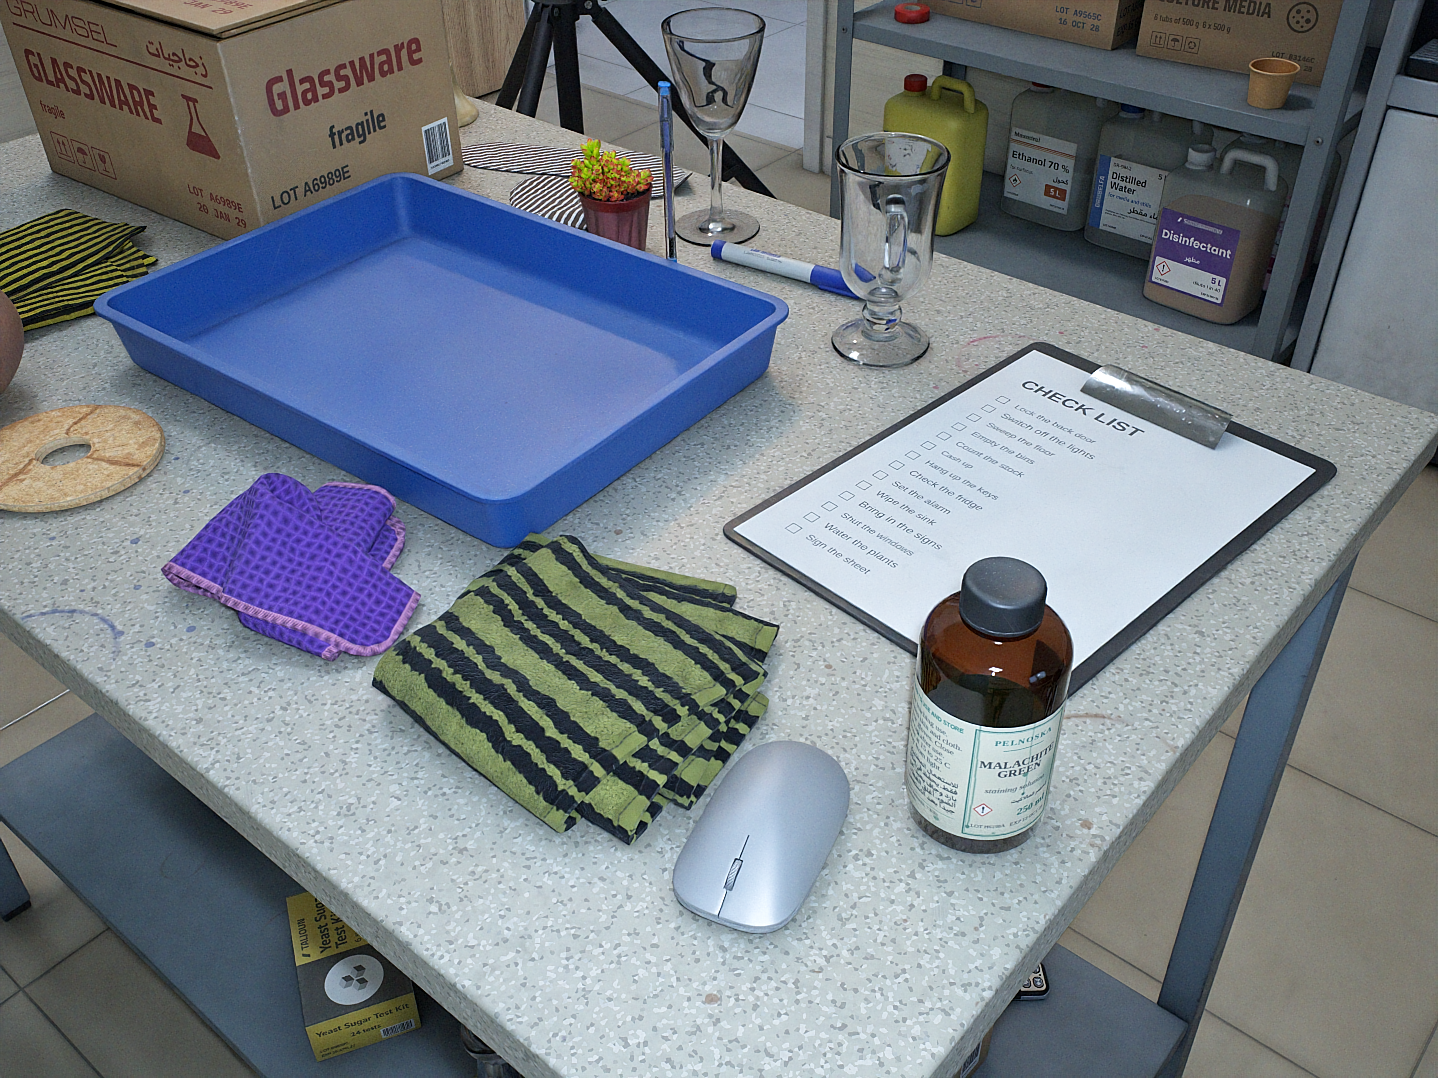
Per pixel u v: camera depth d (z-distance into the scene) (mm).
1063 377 940
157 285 976
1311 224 2168
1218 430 870
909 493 835
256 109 1048
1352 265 2195
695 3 4341
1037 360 959
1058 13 2404
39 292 1037
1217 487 836
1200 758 1770
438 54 1174
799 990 566
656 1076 537
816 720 689
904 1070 538
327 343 990
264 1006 1294
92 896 1397
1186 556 783
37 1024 1488
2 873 1558
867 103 3106
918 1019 555
